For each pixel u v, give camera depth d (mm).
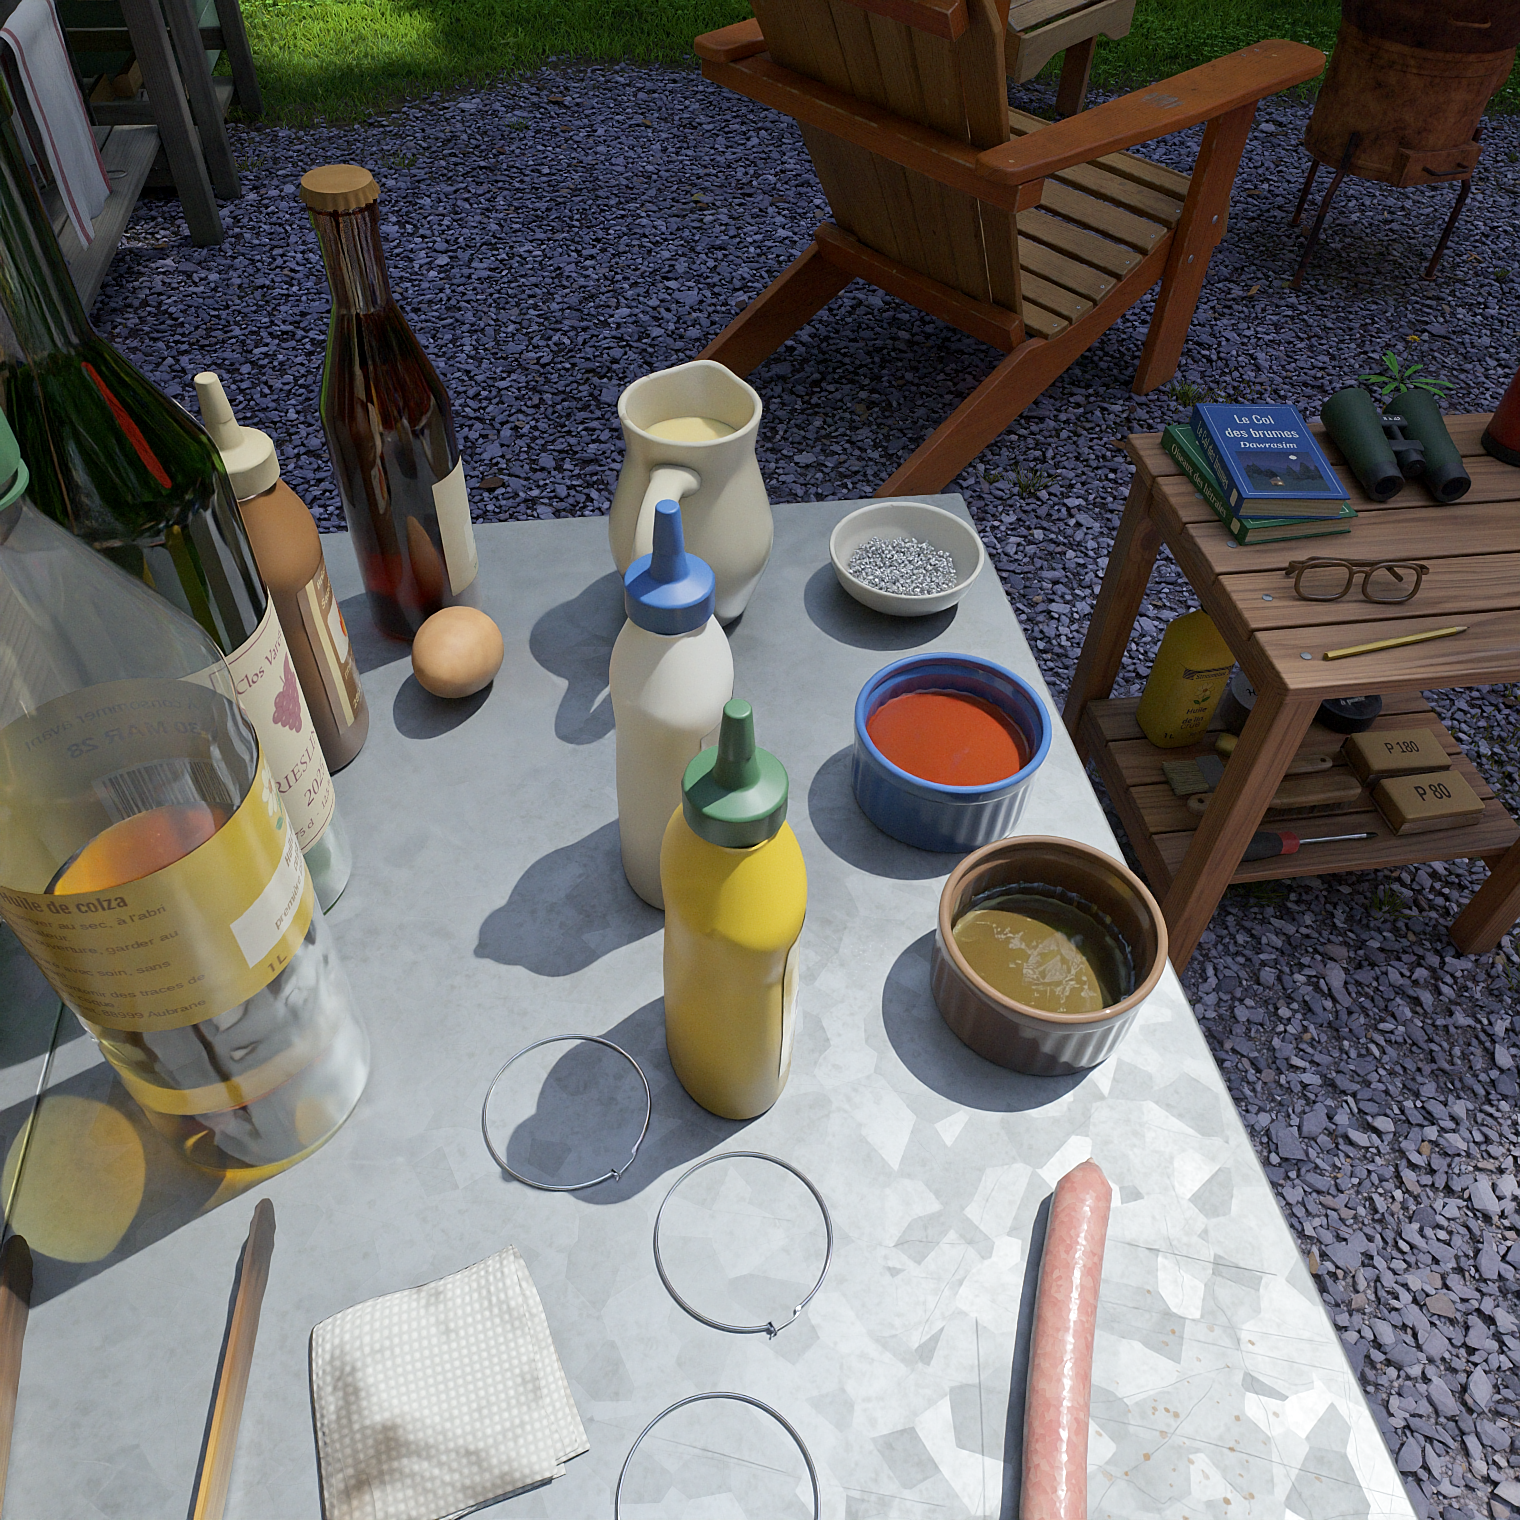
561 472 2265
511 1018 503
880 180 2075
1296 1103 1442
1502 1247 1335
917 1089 488
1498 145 3498
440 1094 480
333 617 551
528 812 577
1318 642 1169
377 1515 377
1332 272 2892
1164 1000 520
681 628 445
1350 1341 1263
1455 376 2599
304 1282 430
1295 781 1498
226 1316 422
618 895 547
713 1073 452
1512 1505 1167
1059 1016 459
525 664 645
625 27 3862
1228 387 2532
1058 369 2248
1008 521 2191
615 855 562
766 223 2996
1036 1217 455
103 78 2957
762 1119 477
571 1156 464
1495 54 2467
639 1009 508
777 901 390
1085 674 1621
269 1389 407
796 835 574
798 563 710
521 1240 442
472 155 3181
